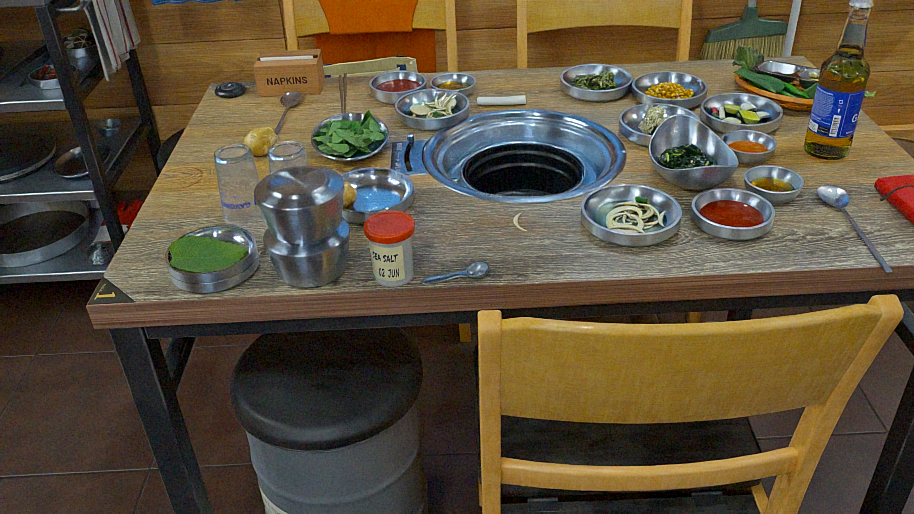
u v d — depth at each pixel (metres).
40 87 1.923
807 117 1.432
